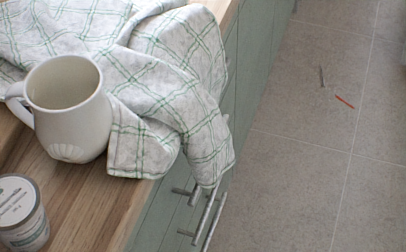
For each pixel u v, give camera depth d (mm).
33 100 562
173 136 641
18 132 631
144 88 642
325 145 1766
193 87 668
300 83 1943
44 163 615
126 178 601
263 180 1683
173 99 641
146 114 638
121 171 585
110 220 568
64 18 738
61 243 550
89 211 575
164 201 865
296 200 1636
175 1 732
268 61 1662
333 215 1601
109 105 580
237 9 1045
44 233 538
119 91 637
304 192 1654
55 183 598
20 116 584
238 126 1402
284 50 2053
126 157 590
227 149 748
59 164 614
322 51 2049
